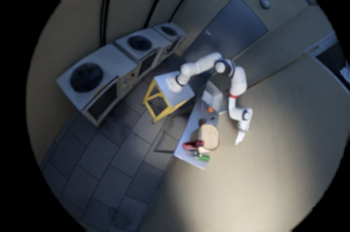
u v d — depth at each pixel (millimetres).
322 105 326
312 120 365
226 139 988
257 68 1254
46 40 193
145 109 1649
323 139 248
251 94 1080
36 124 301
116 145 1173
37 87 260
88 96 595
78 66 584
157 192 1181
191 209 642
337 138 166
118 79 841
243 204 413
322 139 254
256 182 467
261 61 1253
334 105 239
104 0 401
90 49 698
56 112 582
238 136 695
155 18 1336
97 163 911
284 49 906
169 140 1675
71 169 636
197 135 846
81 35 482
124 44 964
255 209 333
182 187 952
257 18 1355
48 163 417
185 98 1176
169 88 1102
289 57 782
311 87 448
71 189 502
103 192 771
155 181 1252
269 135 618
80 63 602
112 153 1095
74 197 471
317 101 371
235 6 1363
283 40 988
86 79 610
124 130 1325
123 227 618
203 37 2121
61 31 275
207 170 891
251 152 662
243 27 1620
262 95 918
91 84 674
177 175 1187
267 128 669
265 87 937
